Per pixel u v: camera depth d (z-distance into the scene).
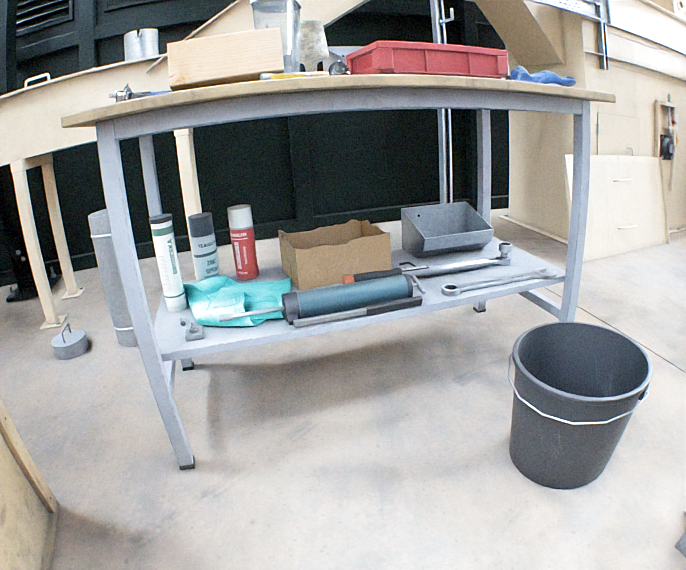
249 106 0.716
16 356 1.425
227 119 0.713
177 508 0.808
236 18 1.553
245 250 1.195
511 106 0.856
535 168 2.498
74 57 2.026
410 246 1.337
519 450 0.838
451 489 0.838
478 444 0.960
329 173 2.761
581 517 0.696
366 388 1.218
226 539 0.738
